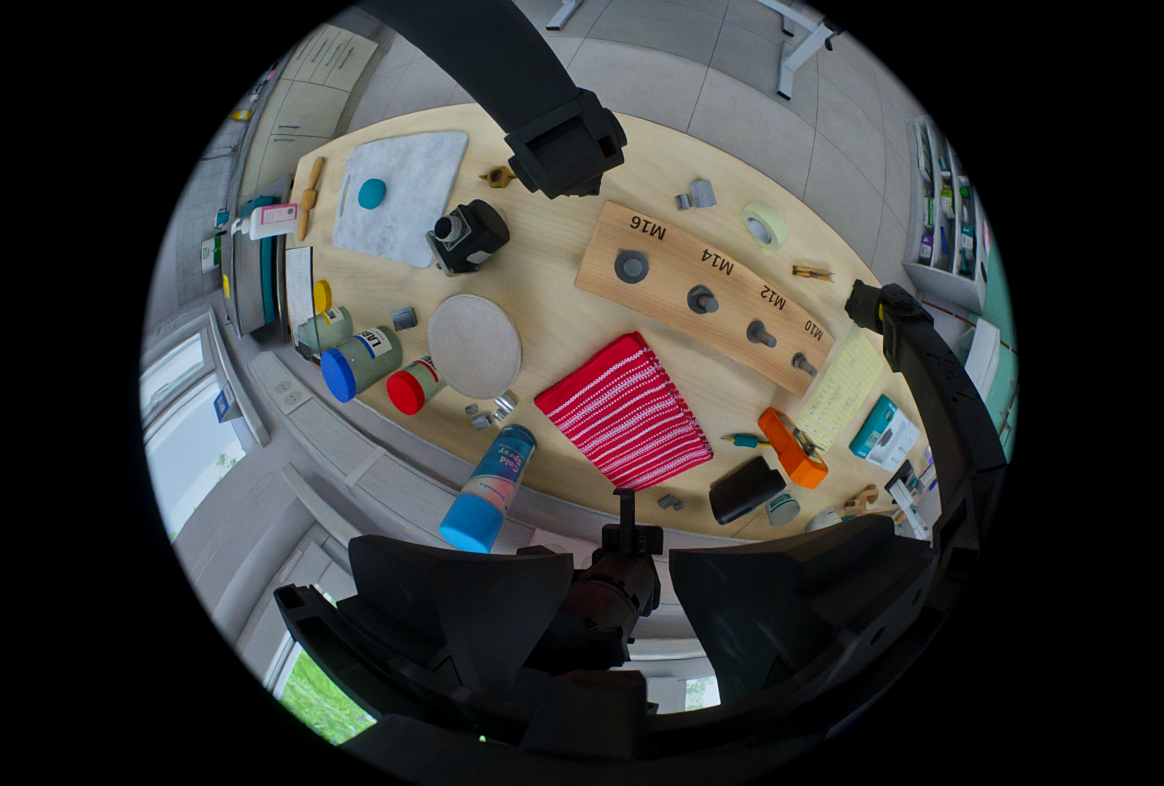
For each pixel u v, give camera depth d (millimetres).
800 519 397
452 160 212
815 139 429
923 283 393
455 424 409
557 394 317
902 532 332
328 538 244
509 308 301
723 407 311
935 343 55
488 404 374
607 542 203
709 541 438
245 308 247
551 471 416
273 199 205
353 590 191
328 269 313
